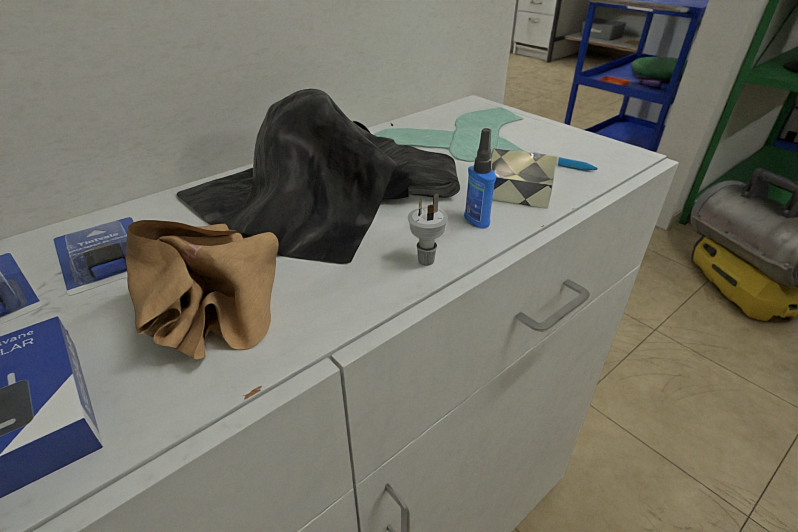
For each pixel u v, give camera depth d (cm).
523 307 57.2
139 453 33.0
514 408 71.9
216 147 65.4
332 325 42.8
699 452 131.6
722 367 155.3
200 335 37.7
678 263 199.5
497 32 90.5
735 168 241.8
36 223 55.8
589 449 132.3
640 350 161.2
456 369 53.0
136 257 40.6
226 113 64.1
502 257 51.1
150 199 61.3
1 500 30.6
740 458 130.2
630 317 173.9
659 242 211.8
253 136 68.1
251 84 64.6
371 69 75.9
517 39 462.1
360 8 69.9
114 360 39.7
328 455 43.8
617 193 62.1
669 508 119.6
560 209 58.6
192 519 35.6
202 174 65.8
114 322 43.3
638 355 159.4
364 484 51.2
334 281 47.7
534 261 53.4
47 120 52.1
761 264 162.8
